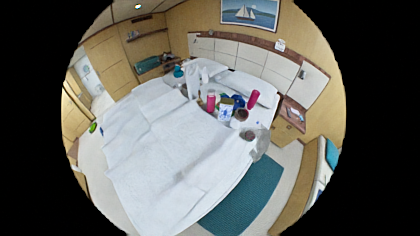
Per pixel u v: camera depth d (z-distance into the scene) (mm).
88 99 1946
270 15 506
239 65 1204
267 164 973
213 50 1343
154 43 1966
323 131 625
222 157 487
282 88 901
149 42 1843
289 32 499
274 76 905
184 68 1464
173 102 848
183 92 1010
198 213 328
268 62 863
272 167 930
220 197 398
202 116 736
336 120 386
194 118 721
